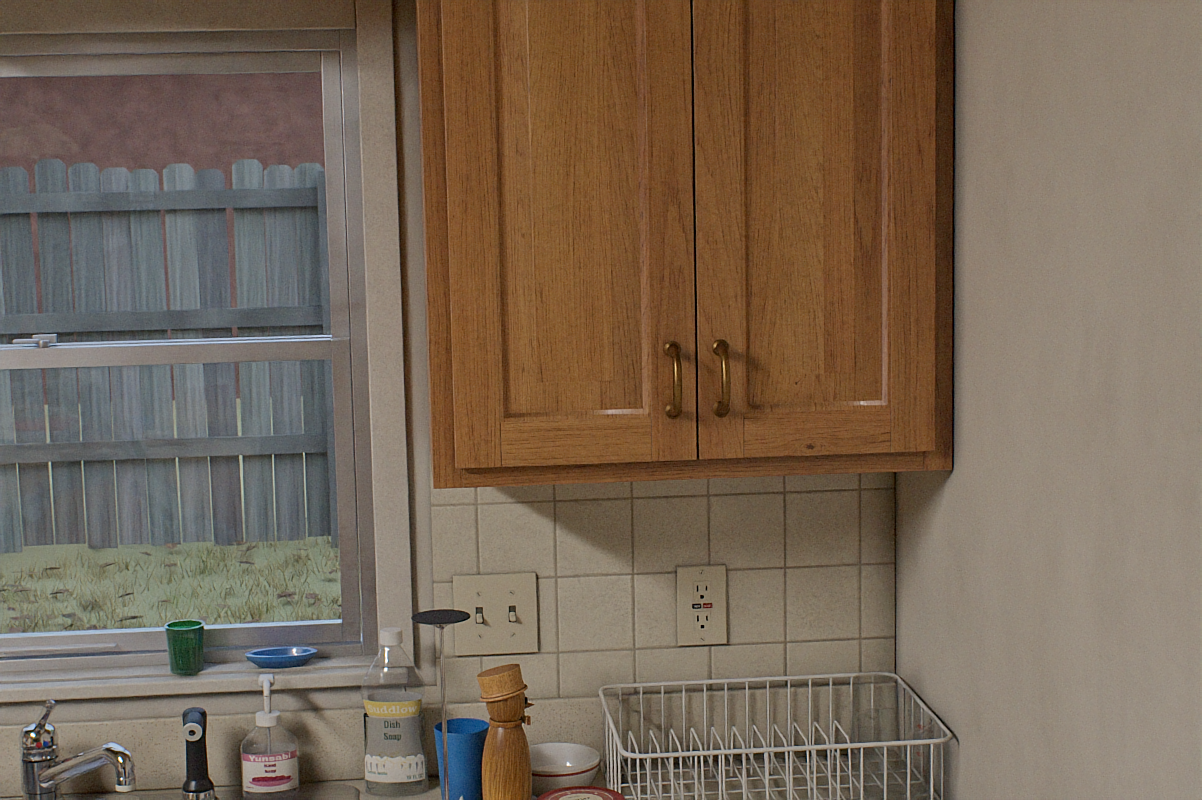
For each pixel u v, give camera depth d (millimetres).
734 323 2432
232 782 2755
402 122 2681
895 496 2813
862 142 2422
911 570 2737
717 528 2790
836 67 2404
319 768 2765
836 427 2462
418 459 2743
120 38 2679
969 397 2425
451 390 2429
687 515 2783
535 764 2739
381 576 2747
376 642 2822
